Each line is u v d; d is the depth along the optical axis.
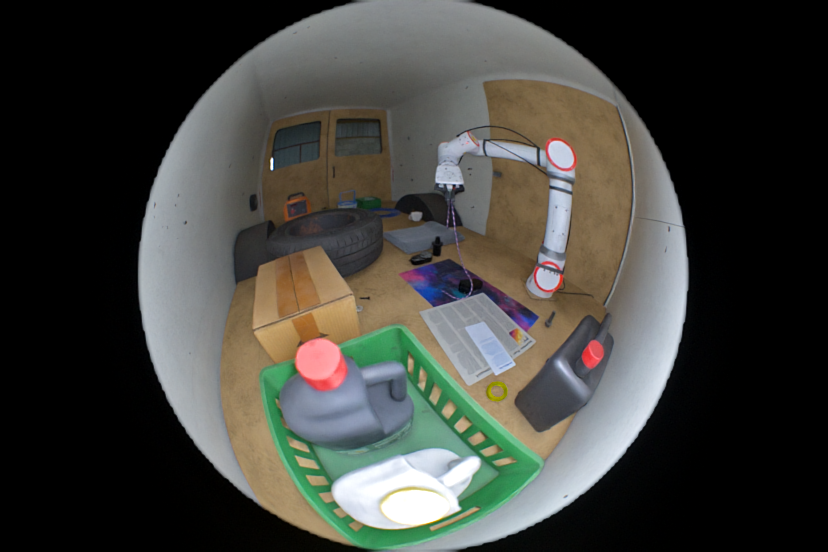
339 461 0.208
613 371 0.175
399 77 0.859
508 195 1.109
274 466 0.112
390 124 1.813
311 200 1.834
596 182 0.499
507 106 0.716
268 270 0.462
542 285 0.569
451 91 0.958
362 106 1.503
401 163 2.036
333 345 0.159
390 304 0.673
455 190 0.615
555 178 0.411
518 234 1.130
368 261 0.842
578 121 0.365
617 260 0.519
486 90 0.733
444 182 0.616
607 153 0.313
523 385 0.380
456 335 0.553
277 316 0.311
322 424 0.134
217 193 0.441
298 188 1.674
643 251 0.181
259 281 0.410
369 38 0.235
